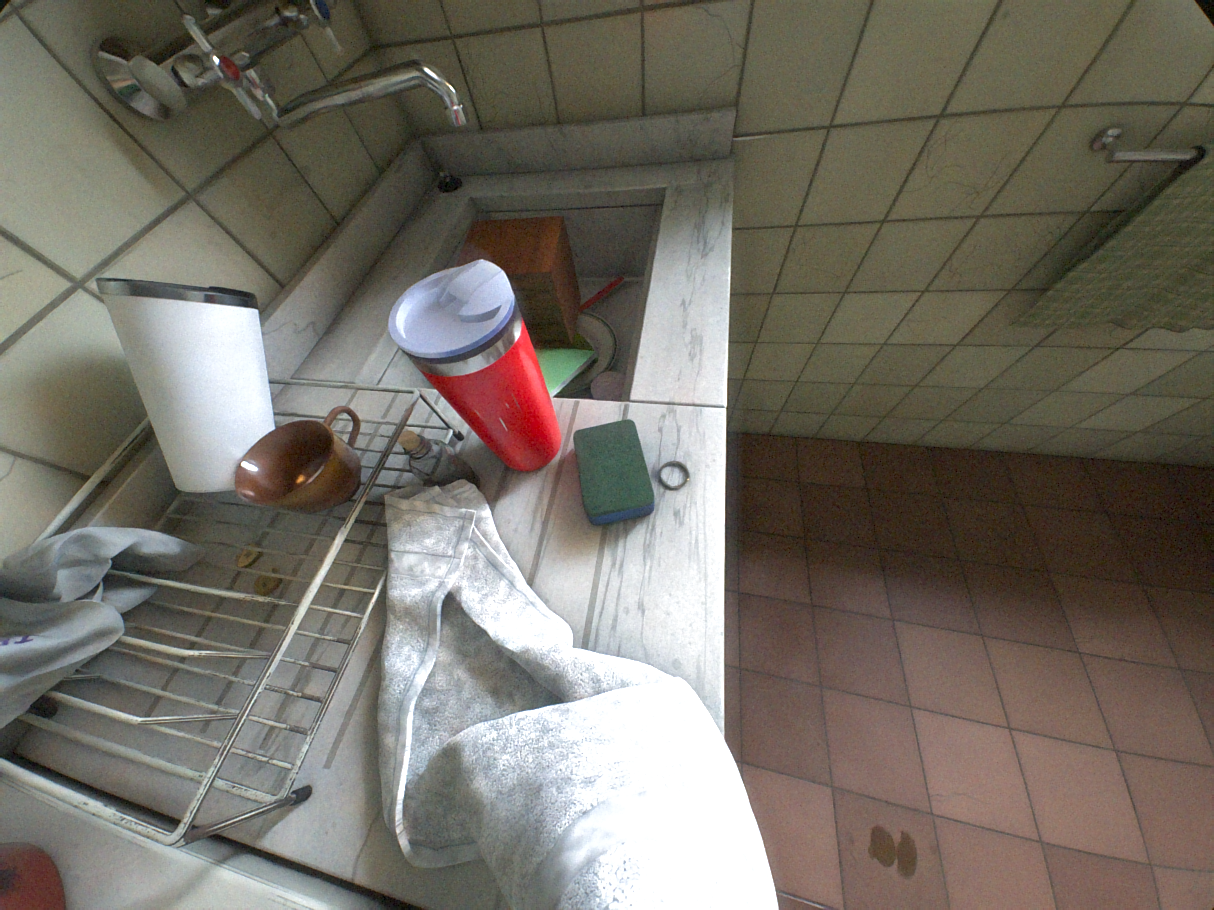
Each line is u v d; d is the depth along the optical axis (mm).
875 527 1147
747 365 1067
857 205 682
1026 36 489
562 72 596
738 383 1137
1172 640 935
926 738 904
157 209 387
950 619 1011
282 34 420
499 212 713
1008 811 832
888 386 1047
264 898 241
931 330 876
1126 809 809
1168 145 550
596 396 586
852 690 962
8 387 312
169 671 333
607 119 635
